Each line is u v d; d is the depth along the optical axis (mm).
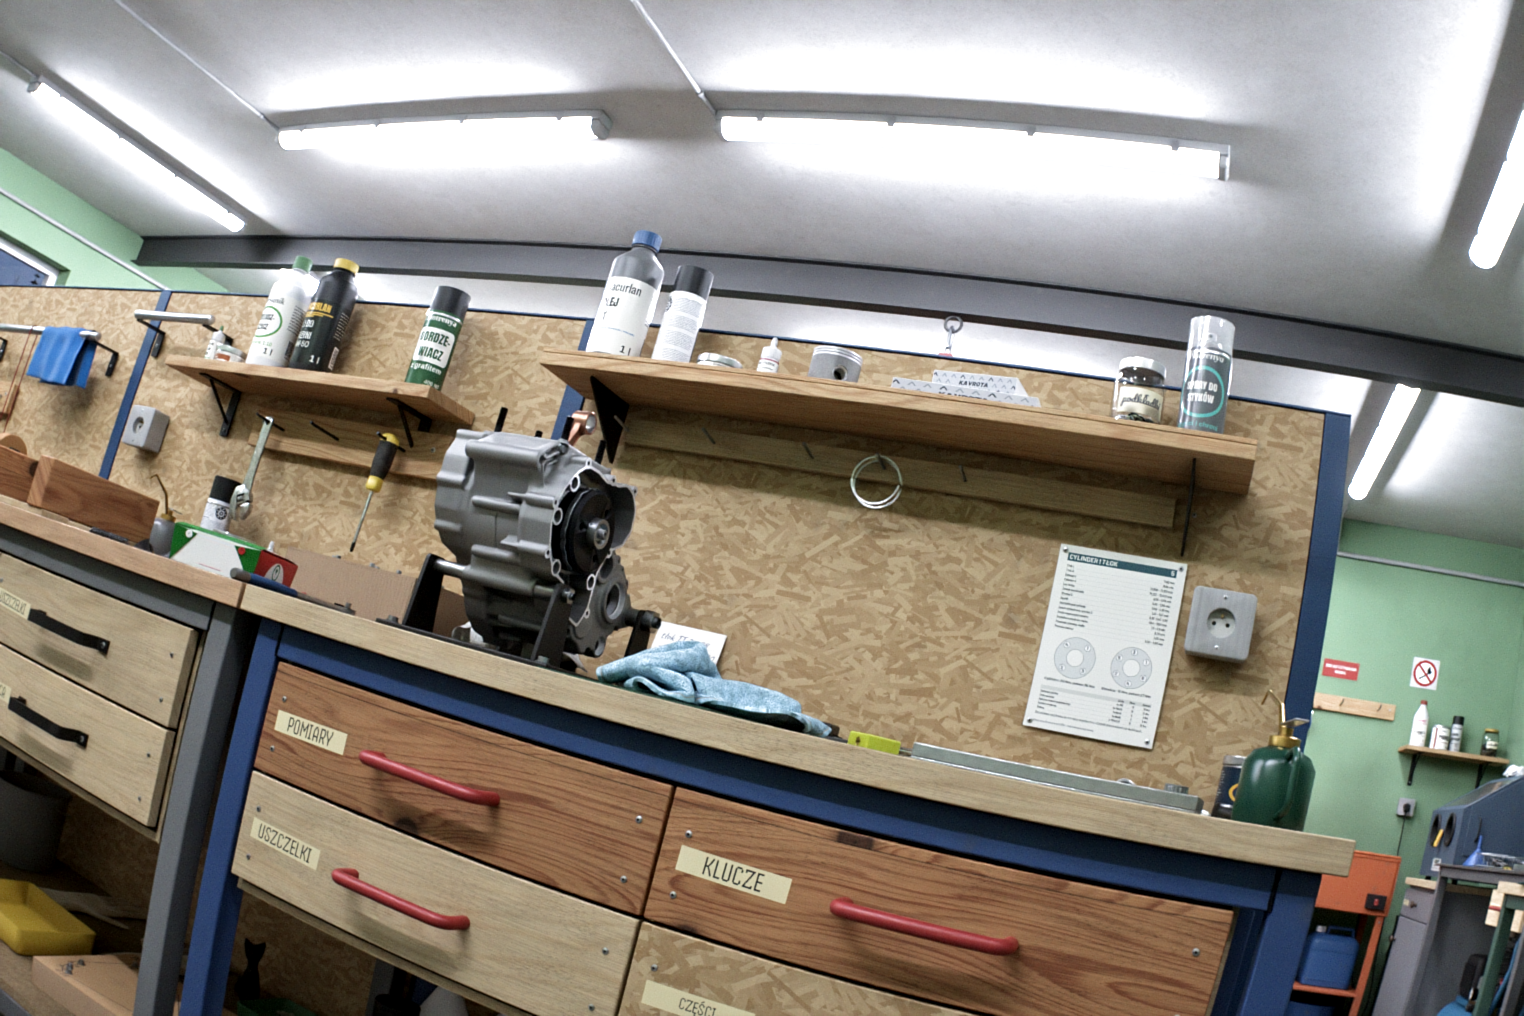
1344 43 2232
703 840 1041
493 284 5454
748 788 1040
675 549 1783
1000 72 2819
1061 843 934
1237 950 1293
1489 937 3723
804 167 3621
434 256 5007
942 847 968
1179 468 1478
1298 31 2257
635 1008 1015
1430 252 2936
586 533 1352
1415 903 4140
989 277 4048
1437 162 2515
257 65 3625
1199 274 3573
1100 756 1489
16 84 4031
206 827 1367
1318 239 3108
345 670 1226
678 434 1814
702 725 1051
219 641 1302
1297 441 1506
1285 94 2505
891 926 920
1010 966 918
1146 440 1419
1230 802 1285
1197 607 1446
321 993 1781
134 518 1763
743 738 1034
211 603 1323
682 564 1772
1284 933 845
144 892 1974
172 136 4378
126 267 5802
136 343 2396
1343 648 5397
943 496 1664
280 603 1259
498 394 1977
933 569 1640
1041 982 905
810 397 1599
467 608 1466
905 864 974
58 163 4929
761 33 2922
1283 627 1448
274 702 1250
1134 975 879
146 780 1291
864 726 1611
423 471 1959
